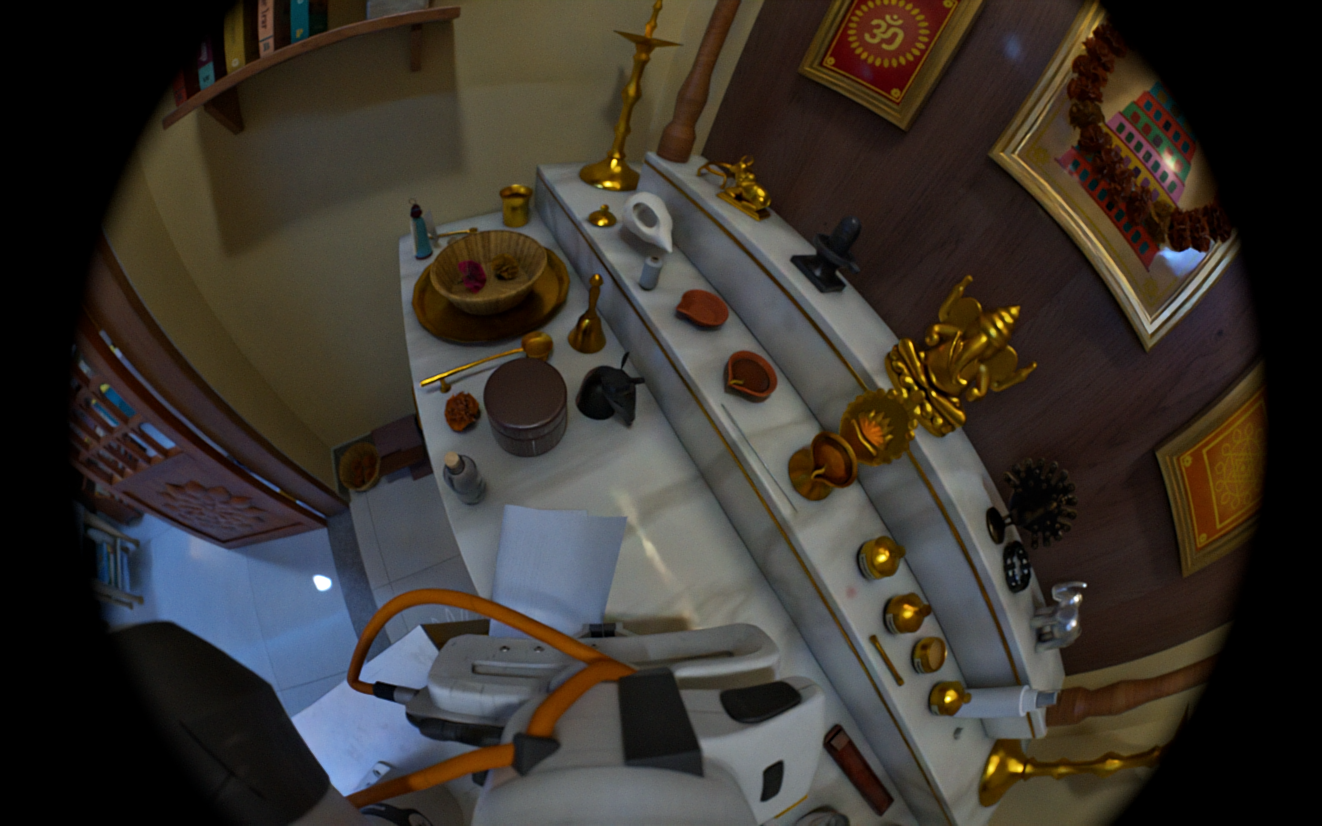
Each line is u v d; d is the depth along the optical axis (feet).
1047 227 0.634
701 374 1.404
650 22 1.151
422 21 0.586
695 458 1.585
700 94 1.337
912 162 0.967
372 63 0.776
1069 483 0.712
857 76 0.896
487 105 1.443
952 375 0.951
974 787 0.672
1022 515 0.853
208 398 0.967
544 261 1.714
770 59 1.169
